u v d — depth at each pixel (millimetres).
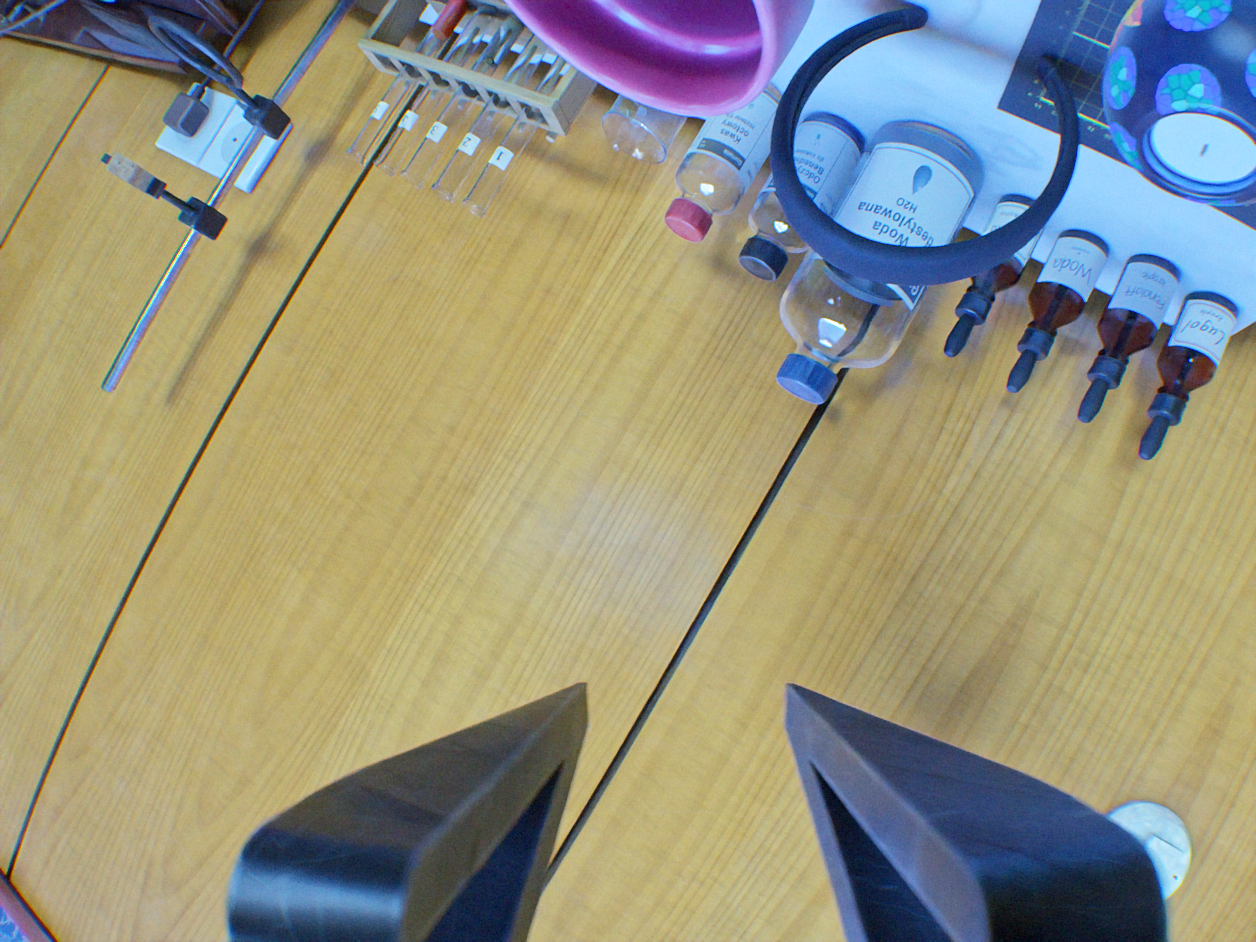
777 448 515
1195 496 446
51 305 712
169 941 563
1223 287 379
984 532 474
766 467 514
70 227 726
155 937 567
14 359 715
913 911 93
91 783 606
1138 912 57
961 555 476
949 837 68
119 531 639
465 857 78
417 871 66
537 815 112
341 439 597
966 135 398
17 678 646
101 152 734
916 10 326
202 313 655
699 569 513
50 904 600
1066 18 282
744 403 525
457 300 593
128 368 668
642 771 500
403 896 63
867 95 414
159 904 571
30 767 627
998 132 380
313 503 594
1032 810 71
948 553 478
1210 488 444
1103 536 456
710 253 549
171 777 586
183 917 564
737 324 536
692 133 569
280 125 600
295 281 636
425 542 565
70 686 628
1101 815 68
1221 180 226
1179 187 236
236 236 661
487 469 563
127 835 589
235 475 617
